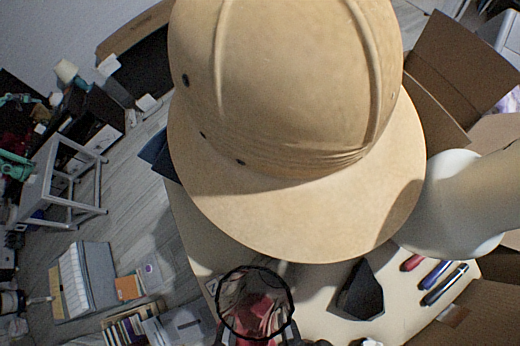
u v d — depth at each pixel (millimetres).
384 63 68
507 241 200
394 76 76
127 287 994
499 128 281
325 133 87
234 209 150
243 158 122
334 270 302
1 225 1323
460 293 230
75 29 836
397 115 142
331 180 132
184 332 772
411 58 529
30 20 562
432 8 1399
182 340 757
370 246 138
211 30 65
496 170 83
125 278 1017
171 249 1115
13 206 1163
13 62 654
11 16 457
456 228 118
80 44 952
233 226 154
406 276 271
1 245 1233
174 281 1044
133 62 1156
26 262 1388
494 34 428
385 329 247
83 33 902
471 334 144
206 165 154
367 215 134
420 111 293
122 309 1023
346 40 59
